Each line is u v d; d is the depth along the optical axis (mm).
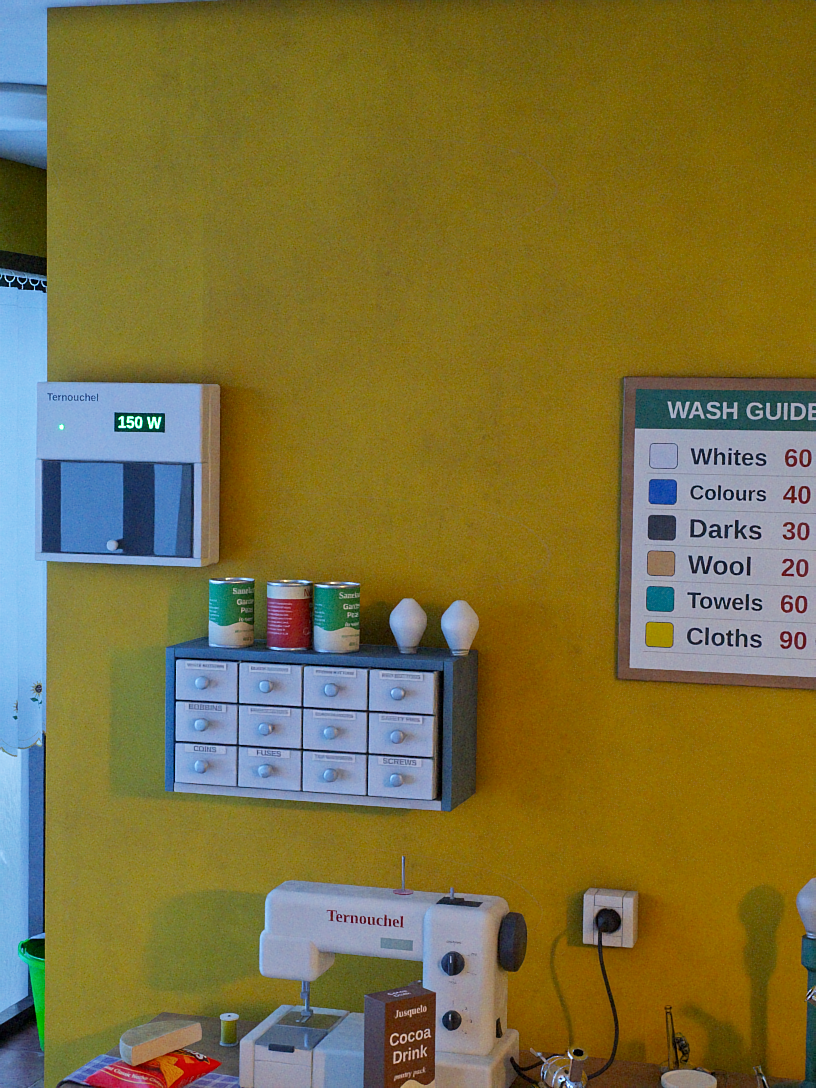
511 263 3182
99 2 3324
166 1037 2952
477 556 3227
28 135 4997
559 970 3232
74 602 3429
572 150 3144
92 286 3384
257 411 3316
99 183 3368
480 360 3206
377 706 3100
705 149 3087
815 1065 2965
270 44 3270
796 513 3069
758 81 3059
